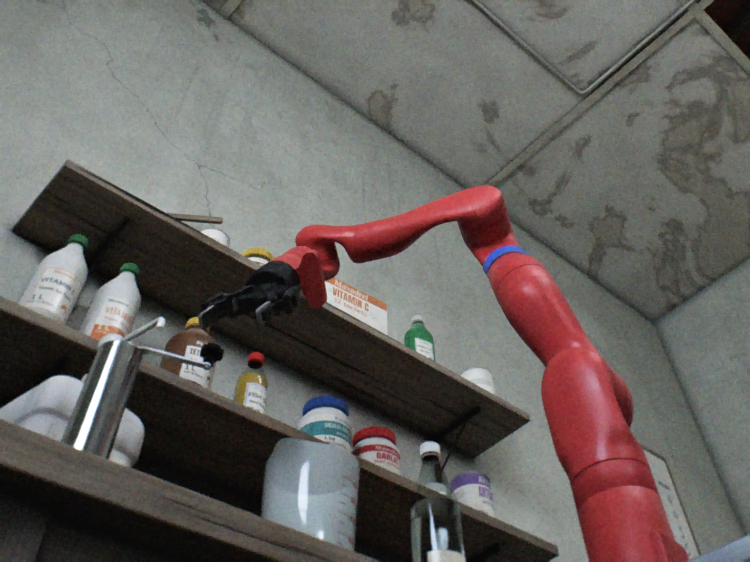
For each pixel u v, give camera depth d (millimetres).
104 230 1386
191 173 1863
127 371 763
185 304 1512
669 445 2819
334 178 2362
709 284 3542
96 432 694
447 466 1809
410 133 2912
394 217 1266
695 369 3334
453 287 2439
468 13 2635
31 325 1054
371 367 1669
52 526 575
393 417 1781
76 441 681
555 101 2876
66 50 1837
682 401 3224
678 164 3102
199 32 2372
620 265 3420
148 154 1794
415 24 2644
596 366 852
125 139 1771
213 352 831
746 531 2773
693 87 2887
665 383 3223
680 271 3472
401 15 2620
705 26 2726
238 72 2379
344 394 1719
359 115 2821
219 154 2004
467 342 2268
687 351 3421
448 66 2752
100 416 708
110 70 1910
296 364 1644
